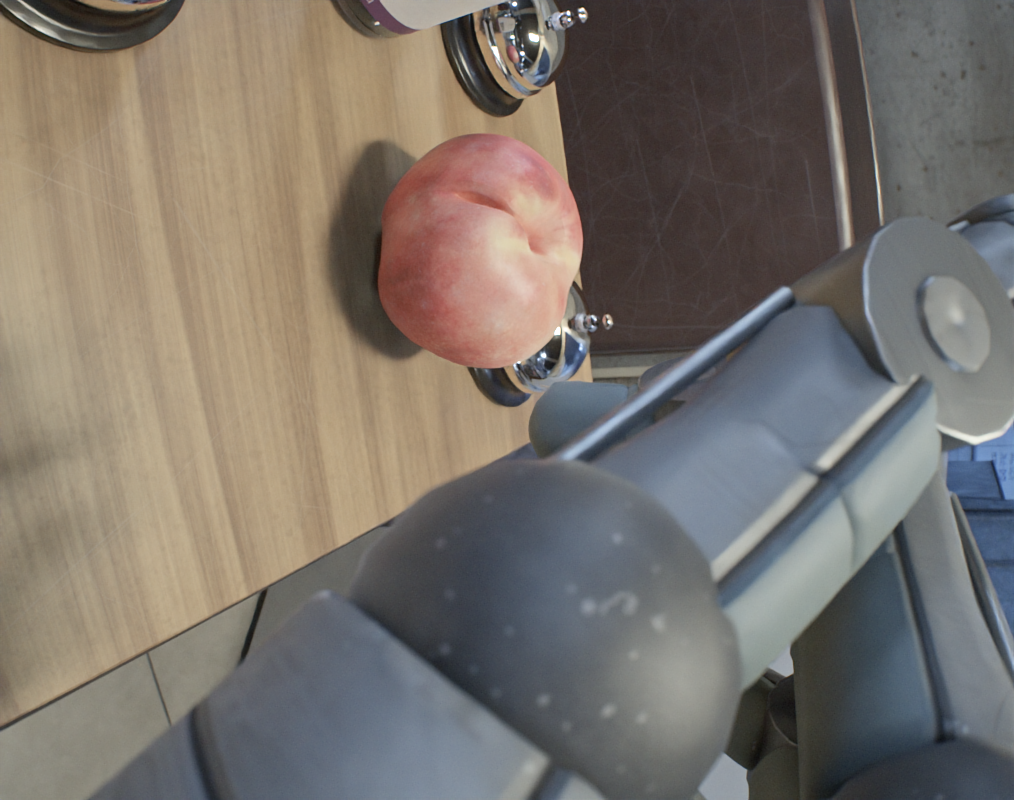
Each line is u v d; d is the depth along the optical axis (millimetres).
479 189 267
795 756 96
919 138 698
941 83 672
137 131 212
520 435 410
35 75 182
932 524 67
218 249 240
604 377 960
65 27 185
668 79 737
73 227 195
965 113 667
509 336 273
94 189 201
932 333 53
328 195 286
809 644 62
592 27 765
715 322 774
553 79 380
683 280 782
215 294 239
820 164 680
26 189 182
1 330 177
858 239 711
